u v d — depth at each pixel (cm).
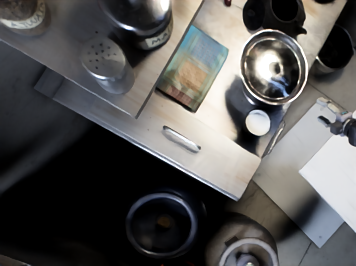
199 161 109.9
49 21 64.9
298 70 105.3
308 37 125.3
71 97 107.1
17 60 87.3
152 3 61.0
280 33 102.2
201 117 117.3
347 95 218.6
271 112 123.6
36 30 63.8
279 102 104.1
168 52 71.7
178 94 113.6
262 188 206.7
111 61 59.7
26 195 132.8
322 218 218.7
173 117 107.0
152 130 105.6
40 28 63.9
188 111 116.1
